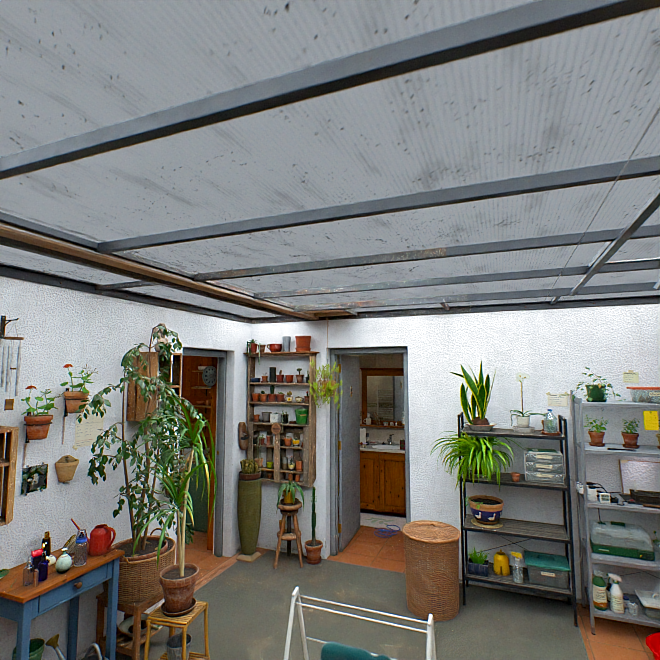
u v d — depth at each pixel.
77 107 0.976
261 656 2.770
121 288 2.873
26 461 2.480
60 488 2.664
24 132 1.077
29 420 2.397
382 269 2.522
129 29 0.754
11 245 1.813
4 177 1.225
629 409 3.397
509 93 0.929
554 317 3.654
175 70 0.857
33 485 2.504
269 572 3.932
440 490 3.876
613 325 3.488
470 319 3.909
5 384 2.391
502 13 0.711
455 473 3.842
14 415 2.429
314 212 1.578
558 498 3.526
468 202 1.527
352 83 0.828
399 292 3.253
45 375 2.601
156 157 1.204
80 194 1.453
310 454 4.232
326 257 2.256
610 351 3.481
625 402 3.193
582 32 0.763
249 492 4.211
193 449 2.583
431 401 3.975
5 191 1.428
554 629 3.056
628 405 3.042
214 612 3.279
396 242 1.997
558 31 0.703
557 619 3.179
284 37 0.773
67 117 1.014
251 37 0.773
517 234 1.883
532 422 3.647
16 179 1.340
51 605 2.201
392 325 4.175
